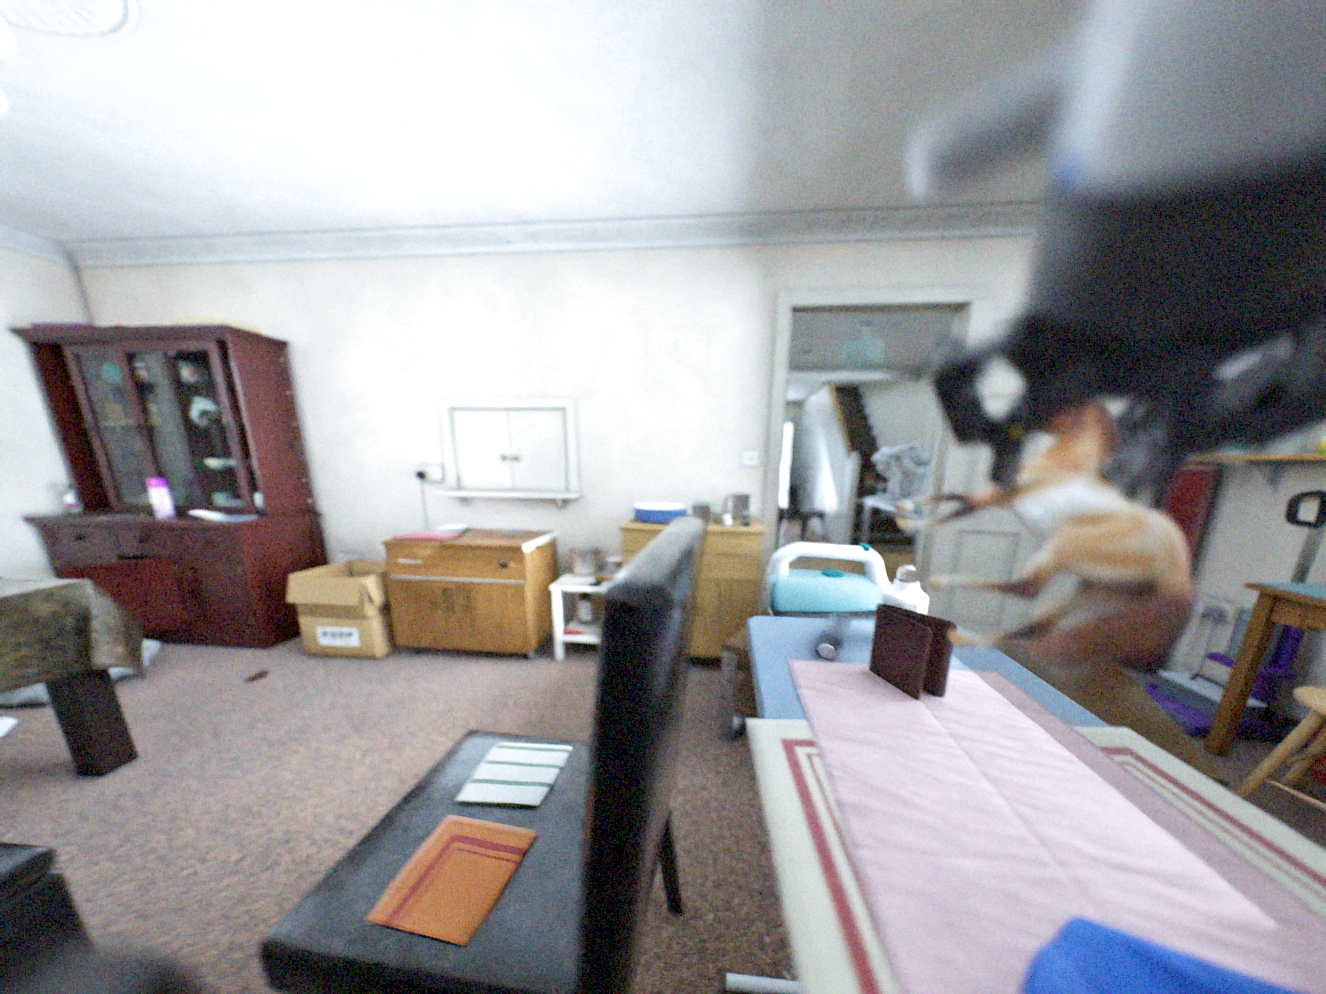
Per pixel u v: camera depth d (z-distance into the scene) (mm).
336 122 1361
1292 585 1345
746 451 2148
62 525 2139
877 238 1880
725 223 1882
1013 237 1837
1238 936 233
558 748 871
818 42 1081
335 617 2273
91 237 2108
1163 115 92
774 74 1172
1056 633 212
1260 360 235
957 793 332
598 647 372
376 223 1948
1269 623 1357
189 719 1610
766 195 1707
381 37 1082
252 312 2235
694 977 827
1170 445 174
